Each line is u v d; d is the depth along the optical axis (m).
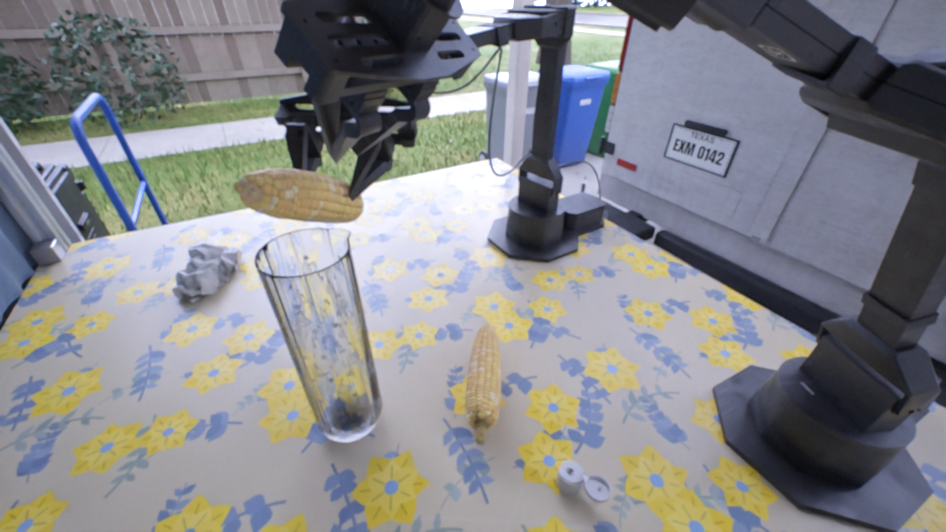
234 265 0.784
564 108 3.560
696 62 1.745
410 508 0.434
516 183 1.164
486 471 0.467
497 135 3.542
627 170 2.226
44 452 0.488
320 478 0.461
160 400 0.549
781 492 0.447
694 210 1.952
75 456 0.484
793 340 0.642
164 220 1.916
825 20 0.208
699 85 1.762
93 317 0.688
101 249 0.867
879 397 0.402
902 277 0.350
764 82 1.550
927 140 0.244
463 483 0.456
